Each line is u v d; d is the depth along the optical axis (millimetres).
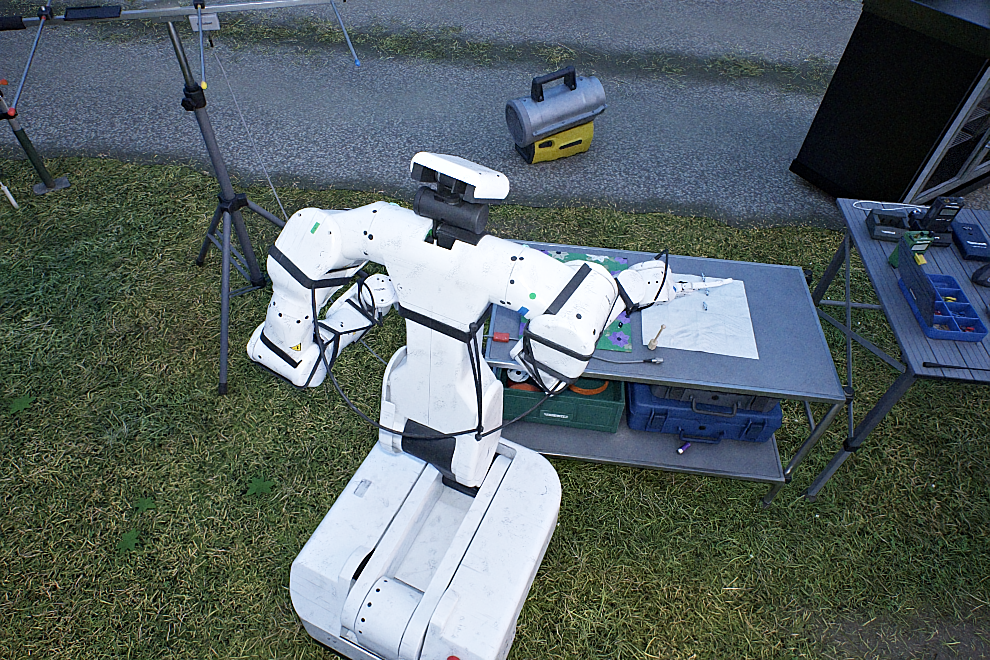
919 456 2140
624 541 1898
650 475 2054
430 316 1046
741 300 1763
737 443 1913
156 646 1663
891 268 1699
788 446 2149
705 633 1724
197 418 2150
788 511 1968
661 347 1634
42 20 1547
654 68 4103
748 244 2892
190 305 2509
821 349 1647
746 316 1721
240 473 2013
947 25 2415
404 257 995
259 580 1784
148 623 1700
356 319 1429
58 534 1861
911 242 1628
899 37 2576
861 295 2680
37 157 2900
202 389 2232
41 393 2201
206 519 1904
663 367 1588
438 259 972
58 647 1656
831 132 2967
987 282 1641
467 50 4173
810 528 1938
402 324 2480
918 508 2007
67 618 1704
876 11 2613
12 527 1872
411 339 1101
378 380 2279
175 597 1748
